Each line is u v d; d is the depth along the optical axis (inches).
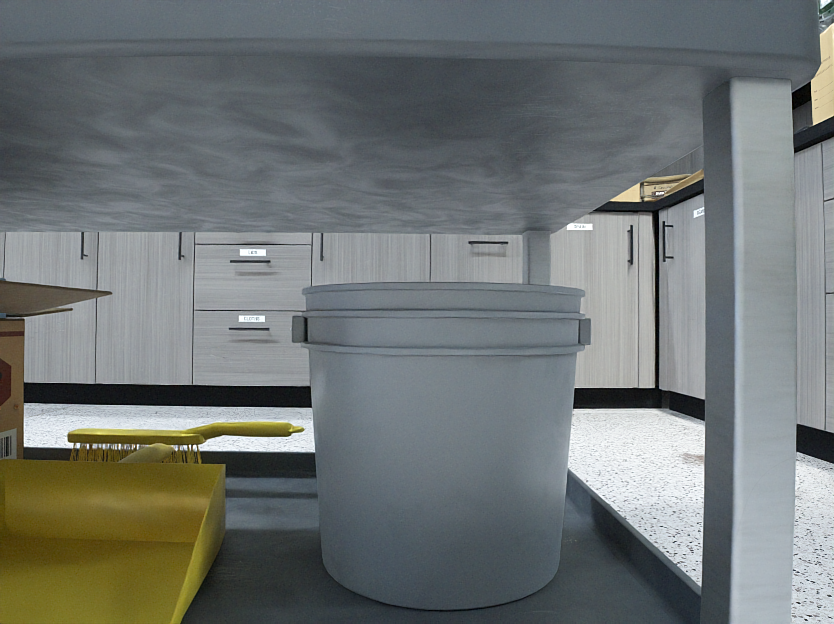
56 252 91.04
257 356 91.40
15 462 19.72
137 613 14.74
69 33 9.39
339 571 16.86
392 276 92.16
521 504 15.81
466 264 92.47
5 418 23.73
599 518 21.41
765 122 10.18
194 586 15.08
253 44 9.51
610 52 9.64
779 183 10.16
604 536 20.67
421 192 20.17
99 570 17.24
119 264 91.23
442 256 92.41
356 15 9.50
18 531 19.67
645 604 15.71
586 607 15.60
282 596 16.15
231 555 18.95
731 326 10.29
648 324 92.91
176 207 22.98
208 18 9.45
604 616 15.09
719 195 10.71
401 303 15.13
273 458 29.25
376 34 9.50
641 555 17.48
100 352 90.85
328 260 91.99
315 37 9.49
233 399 94.28
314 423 18.13
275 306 91.64
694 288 80.66
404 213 24.14
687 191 81.22
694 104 11.61
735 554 10.04
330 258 92.01
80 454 27.17
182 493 19.84
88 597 15.48
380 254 92.20
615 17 9.60
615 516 19.85
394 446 15.39
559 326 16.42
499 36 9.55
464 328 15.01
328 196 20.91
